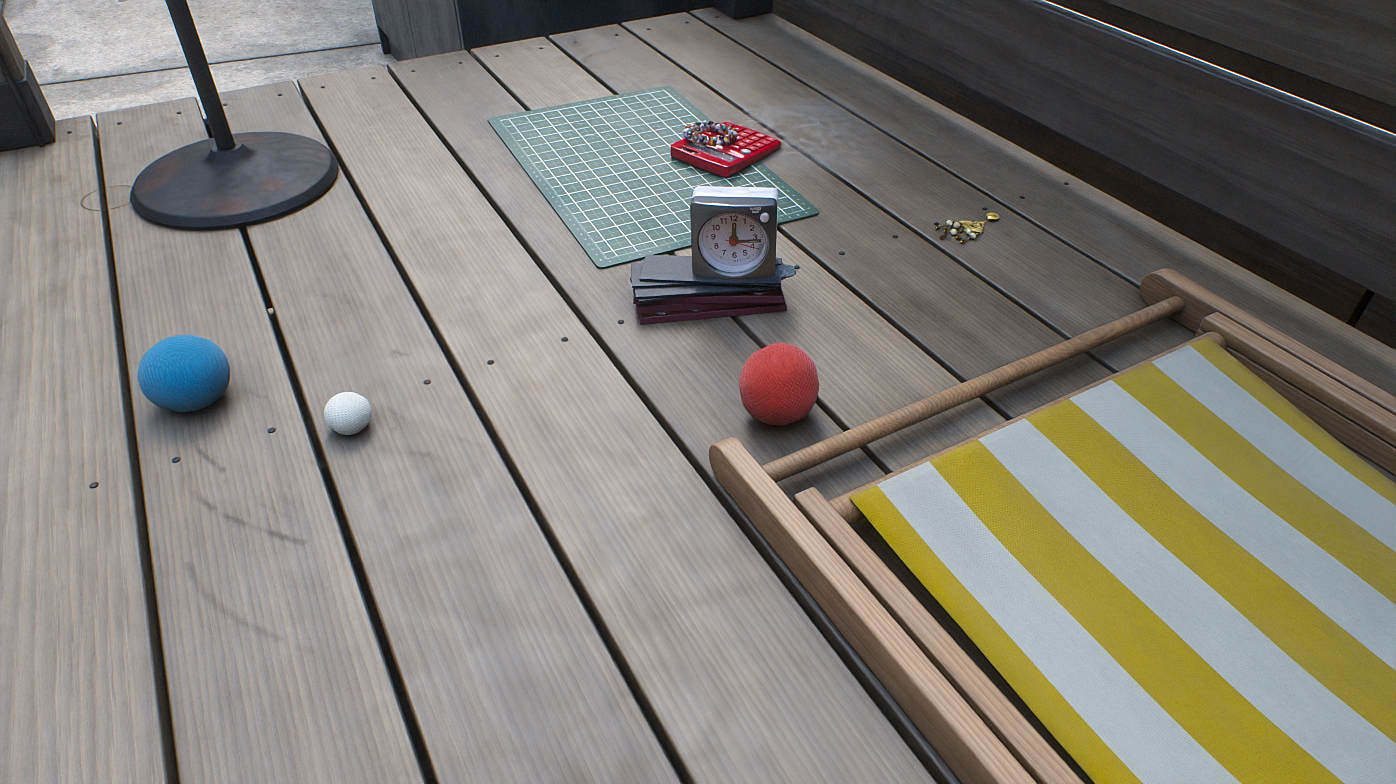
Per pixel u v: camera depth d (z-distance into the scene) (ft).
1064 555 2.280
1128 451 2.537
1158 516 2.372
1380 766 1.889
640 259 3.456
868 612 2.075
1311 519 2.385
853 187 3.934
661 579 2.303
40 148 4.124
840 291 3.304
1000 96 4.106
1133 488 2.440
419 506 2.484
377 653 2.130
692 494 2.528
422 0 6.627
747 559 2.355
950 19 4.228
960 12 4.161
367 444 2.668
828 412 2.826
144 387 2.658
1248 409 2.697
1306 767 1.892
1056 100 3.843
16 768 1.910
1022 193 3.888
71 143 4.166
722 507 2.492
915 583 2.301
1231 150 3.244
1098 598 2.192
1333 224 3.017
